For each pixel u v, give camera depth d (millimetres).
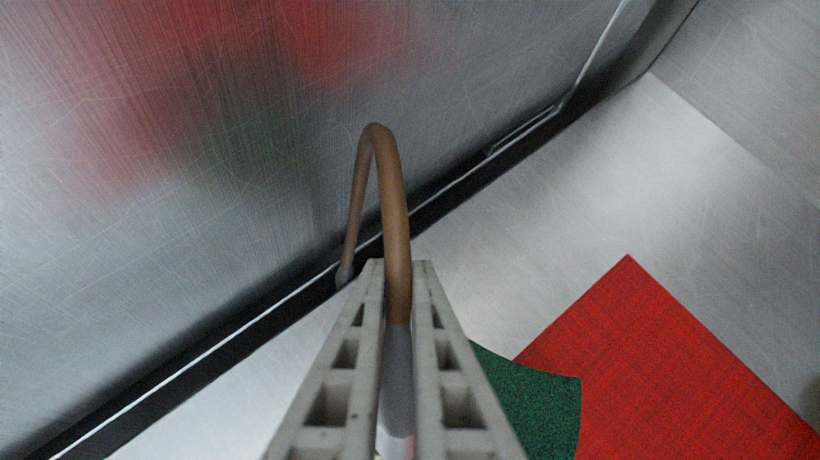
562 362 275
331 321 272
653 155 350
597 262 306
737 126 360
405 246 104
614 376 274
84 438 245
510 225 311
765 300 308
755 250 324
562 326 284
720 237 325
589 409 265
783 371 288
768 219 336
